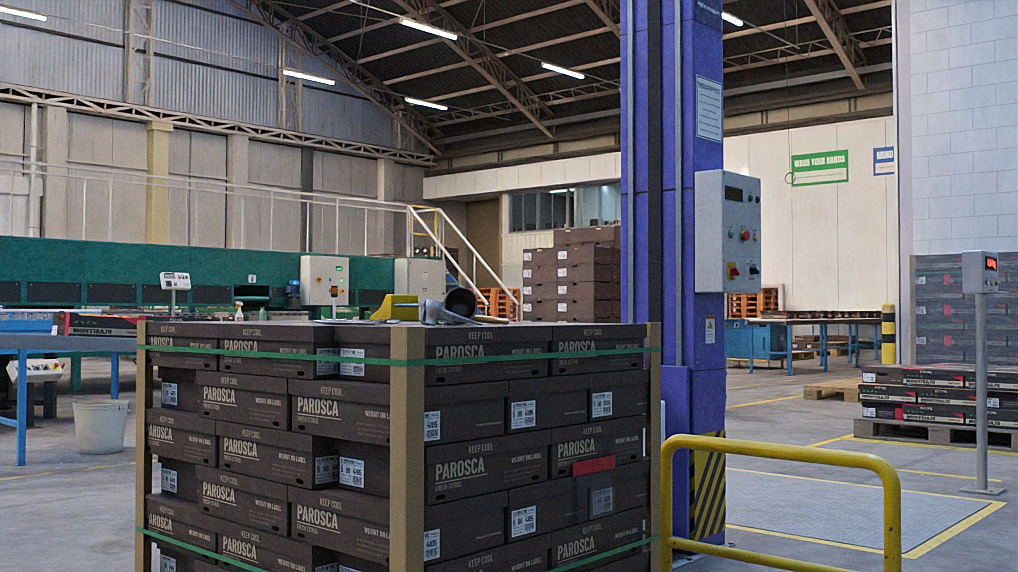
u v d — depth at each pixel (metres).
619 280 12.287
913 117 8.866
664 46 3.635
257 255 11.276
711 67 3.653
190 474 2.579
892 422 6.575
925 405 6.455
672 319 3.584
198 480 2.550
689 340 3.531
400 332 1.900
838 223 22.839
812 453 2.746
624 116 3.755
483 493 2.064
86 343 5.732
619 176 27.241
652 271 3.638
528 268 12.608
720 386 3.661
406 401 1.884
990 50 8.416
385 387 1.937
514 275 30.736
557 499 2.258
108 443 5.919
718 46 3.698
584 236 14.609
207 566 2.391
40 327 7.229
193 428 2.449
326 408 2.079
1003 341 7.171
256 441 2.250
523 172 29.781
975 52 8.502
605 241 14.337
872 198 22.290
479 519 2.054
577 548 2.316
